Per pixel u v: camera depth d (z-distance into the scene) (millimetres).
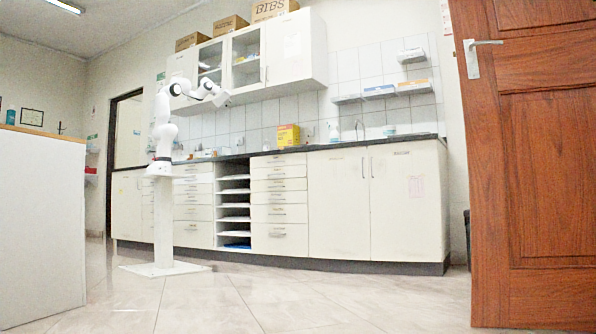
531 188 1097
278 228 2560
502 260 1108
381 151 2224
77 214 1458
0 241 1109
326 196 2390
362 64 2886
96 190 4812
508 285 1090
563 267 1024
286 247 2512
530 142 1111
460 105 2468
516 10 1159
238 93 3129
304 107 3134
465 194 2401
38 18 3926
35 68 4578
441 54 2563
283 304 1602
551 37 1100
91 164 4949
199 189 2995
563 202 1049
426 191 2058
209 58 3795
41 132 1298
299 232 2470
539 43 1115
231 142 3525
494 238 1128
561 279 1022
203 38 3647
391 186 2171
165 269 2390
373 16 2875
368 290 1813
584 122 1042
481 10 1207
